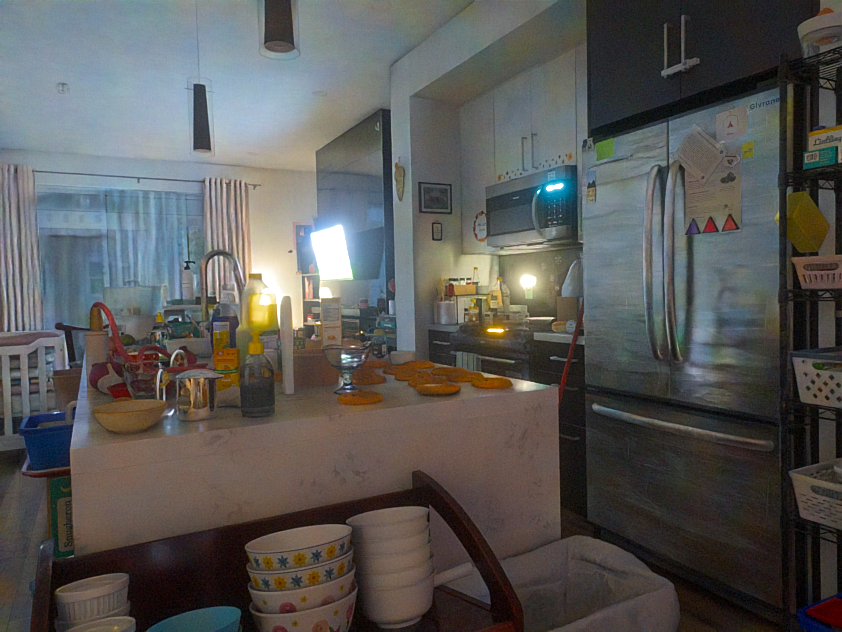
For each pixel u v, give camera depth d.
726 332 2.085
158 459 1.020
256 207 7.775
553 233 3.365
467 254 4.330
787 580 1.676
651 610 1.145
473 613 0.990
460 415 1.298
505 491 1.357
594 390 2.688
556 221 3.337
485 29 3.323
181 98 4.974
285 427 1.120
